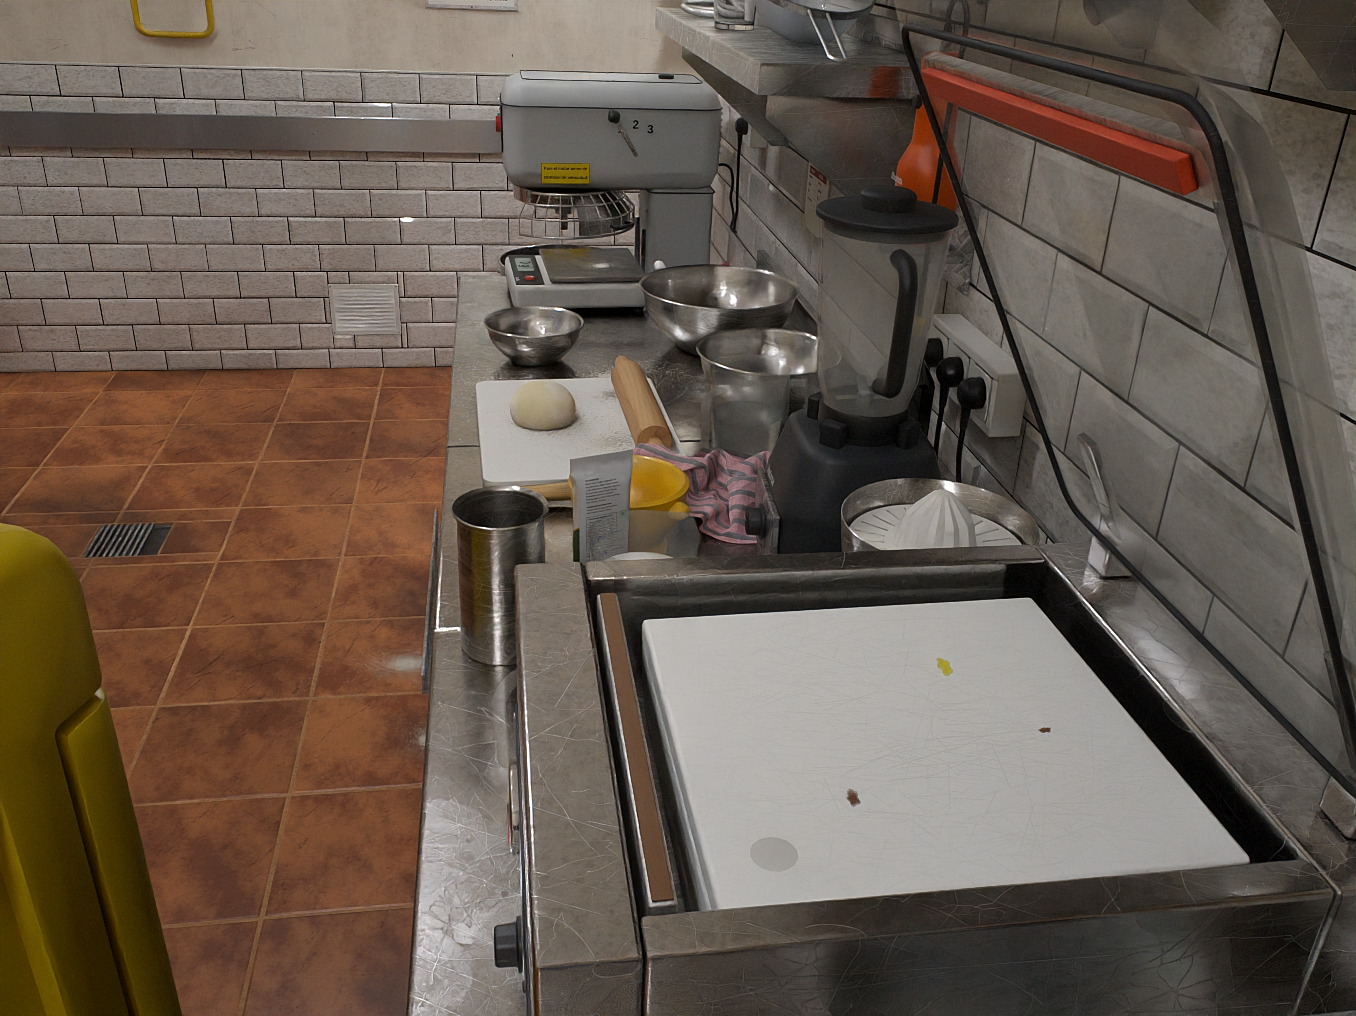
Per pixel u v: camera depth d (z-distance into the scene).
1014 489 1.432
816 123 1.672
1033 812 0.710
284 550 3.287
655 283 2.269
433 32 4.123
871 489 1.196
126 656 2.795
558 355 2.089
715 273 2.331
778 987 0.599
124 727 2.554
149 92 4.065
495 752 1.129
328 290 4.467
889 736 0.772
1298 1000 0.671
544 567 0.914
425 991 0.876
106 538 3.308
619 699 0.774
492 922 0.938
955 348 1.487
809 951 0.591
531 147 2.810
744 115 2.435
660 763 0.834
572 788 0.683
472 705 1.195
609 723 0.818
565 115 2.789
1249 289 0.476
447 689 1.218
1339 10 0.801
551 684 0.775
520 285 2.350
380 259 4.440
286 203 4.298
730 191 2.965
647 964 0.579
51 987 0.738
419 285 4.506
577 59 4.235
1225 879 0.638
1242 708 0.782
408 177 4.322
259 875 2.181
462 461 1.727
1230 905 0.624
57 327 4.373
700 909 0.684
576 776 0.693
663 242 2.987
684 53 2.362
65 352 4.420
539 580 0.896
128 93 4.056
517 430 1.790
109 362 4.462
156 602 3.015
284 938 2.050
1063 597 0.935
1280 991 0.663
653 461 1.512
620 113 2.806
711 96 2.839
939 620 0.905
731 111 3.030
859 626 0.893
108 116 4.057
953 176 0.816
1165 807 0.719
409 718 2.624
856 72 1.535
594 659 0.804
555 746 0.717
